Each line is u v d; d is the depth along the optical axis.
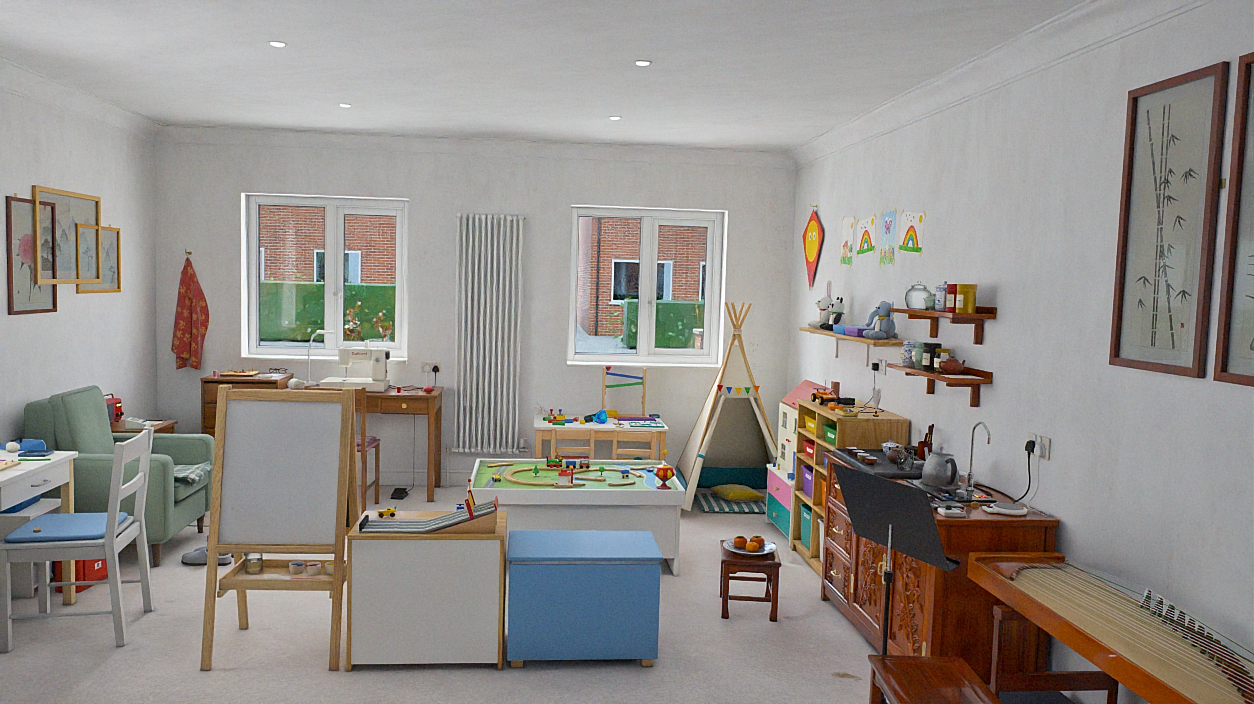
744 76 4.392
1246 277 2.528
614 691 3.532
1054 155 3.489
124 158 6.038
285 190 6.618
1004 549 3.376
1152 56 2.944
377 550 3.611
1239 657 2.222
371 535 3.601
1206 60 2.706
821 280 6.286
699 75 4.399
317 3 3.398
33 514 4.329
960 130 4.270
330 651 3.641
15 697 3.340
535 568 3.672
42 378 5.087
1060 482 3.402
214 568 3.644
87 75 4.822
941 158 4.464
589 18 3.489
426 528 3.648
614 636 3.725
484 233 6.686
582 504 4.820
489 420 6.889
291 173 6.612
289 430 3.724
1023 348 3.679
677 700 3.472
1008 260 3.811
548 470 5.371
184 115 6.008
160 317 6.606
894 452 4.251
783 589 4.769
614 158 6.801
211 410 6.274
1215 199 2.643
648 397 6.989
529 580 3.673
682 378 7.002
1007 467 3.782
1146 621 2.601
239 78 4.784
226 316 6.649
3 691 3.384
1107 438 3.131
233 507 3.680
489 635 3.680
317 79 4.751
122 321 6.062
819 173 6.383
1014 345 3.749
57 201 5.194
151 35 3.943
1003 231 3.857
